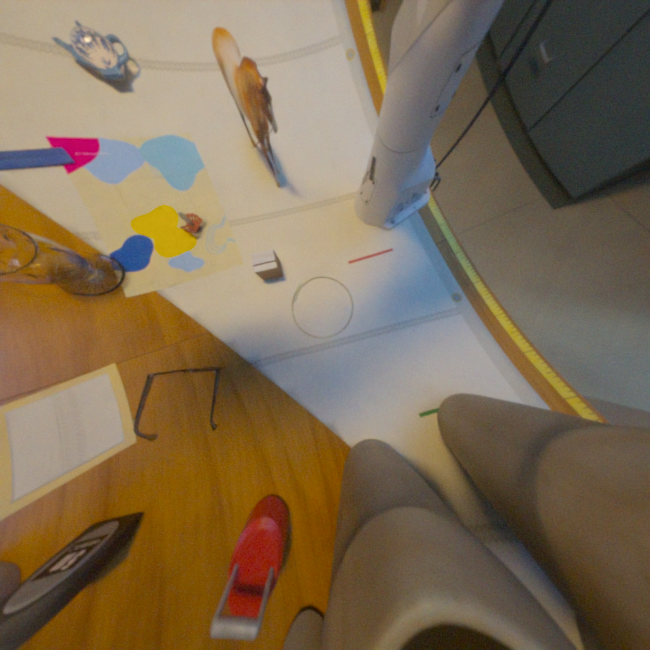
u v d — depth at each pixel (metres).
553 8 1.231
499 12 1.390
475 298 0.388
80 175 0.434
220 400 0.352
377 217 0.397
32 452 0.344
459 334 0.373
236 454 0.335
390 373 0.359
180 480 0.332
